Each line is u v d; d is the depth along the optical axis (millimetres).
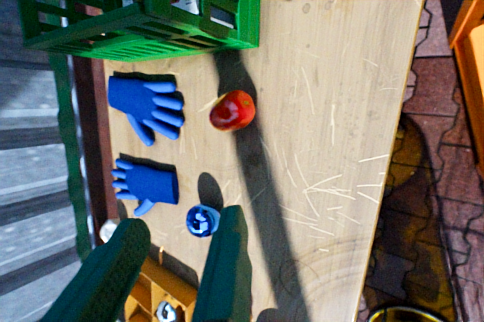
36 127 523
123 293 141
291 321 397
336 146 305
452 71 866
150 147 523
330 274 342
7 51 466
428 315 1039
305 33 300
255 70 348
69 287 123
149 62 473
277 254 387
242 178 398
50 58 1892
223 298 98
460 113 876
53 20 1875
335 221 324
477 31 709
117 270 140
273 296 408
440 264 996
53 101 526
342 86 288
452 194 932
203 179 450
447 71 874
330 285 345
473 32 714
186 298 502
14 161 493
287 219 365
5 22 446
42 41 321
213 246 124
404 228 1045
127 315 655
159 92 459
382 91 266
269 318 423
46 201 564
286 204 361
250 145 377
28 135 515
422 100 929
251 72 352
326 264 343
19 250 528
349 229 315
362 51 270
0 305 520
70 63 2017
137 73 501
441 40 867
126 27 248
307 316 377
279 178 359
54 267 597
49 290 591
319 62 297
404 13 243
